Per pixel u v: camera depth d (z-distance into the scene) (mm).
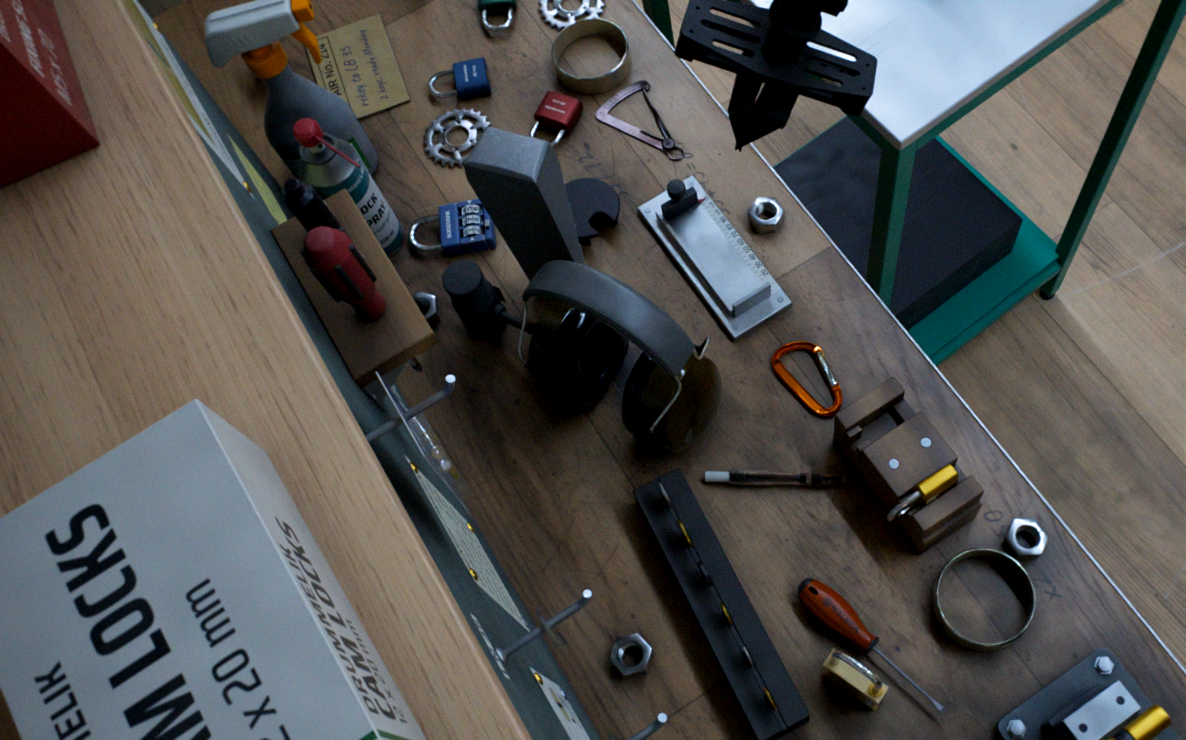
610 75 1110
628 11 1167
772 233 1047
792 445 961
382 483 504
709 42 805
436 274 1054
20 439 525
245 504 434
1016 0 1117
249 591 420
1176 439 1831
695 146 1093
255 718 400
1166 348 1897
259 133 1136
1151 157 2050
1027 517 922
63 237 569
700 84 1125
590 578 926
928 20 1114
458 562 685
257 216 759
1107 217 2006
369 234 769
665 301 1026
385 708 426
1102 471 1818
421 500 693
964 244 1720
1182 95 2100
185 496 437
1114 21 2180
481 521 953
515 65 1148
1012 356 1910
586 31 1151
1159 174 2035
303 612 415
